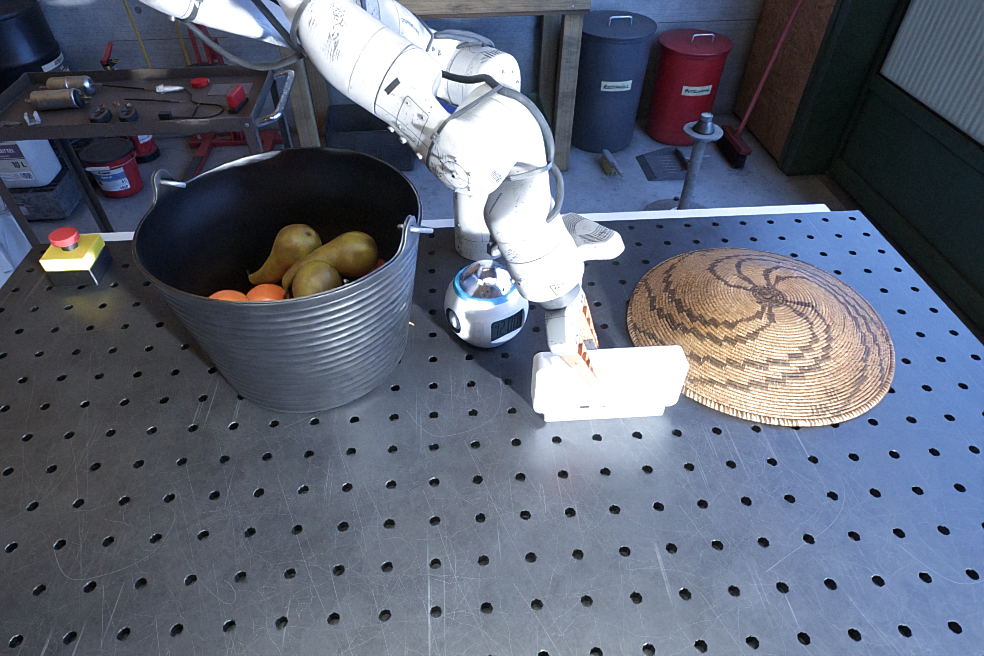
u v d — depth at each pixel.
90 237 0.997
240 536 0.680
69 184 2.750
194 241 0.819
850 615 0.618
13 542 0.676
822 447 0.764
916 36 2.428
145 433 0.782
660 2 3.065
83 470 0.742
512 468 0.743
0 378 0.850
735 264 0.938
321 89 3.142
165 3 0.531
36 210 2.683
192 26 0.602
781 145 3.030
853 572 0.649
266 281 0.868
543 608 0.623
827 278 0.967
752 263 0.938
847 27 2.533
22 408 0.811
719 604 0.626
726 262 0.951
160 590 0.637
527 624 0.612
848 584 0.640
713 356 0.830
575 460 0.751
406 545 0.672
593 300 0.964
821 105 2.762
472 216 0.979
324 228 0.919
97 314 0.944
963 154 2.226
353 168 0.857
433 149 0.521
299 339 0.673
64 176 2.728
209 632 0.607
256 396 0.778
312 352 0.697
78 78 1.787
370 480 0.731
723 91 3.415
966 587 0.638
